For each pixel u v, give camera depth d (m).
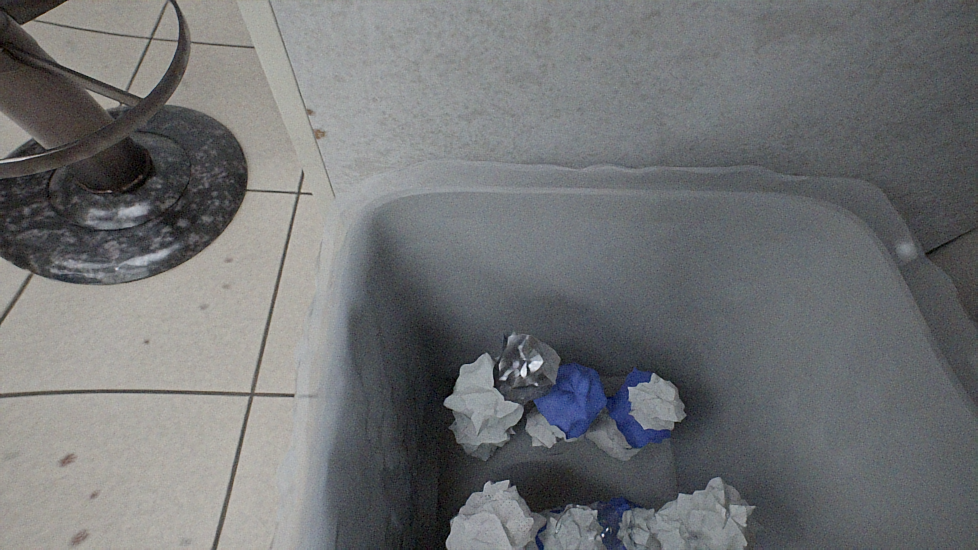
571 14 0.302
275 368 0.668
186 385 0.650
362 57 0.330
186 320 0.688
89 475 0.599
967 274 0.517
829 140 0.393
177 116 0.817
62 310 0.683
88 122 0.639
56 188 0.730
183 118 0.816
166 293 0.704
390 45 0.321
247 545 0.575
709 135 0.389
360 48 0.324
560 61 0.331
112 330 0.675
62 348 0.661
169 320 0.687
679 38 0.315
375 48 0.324
